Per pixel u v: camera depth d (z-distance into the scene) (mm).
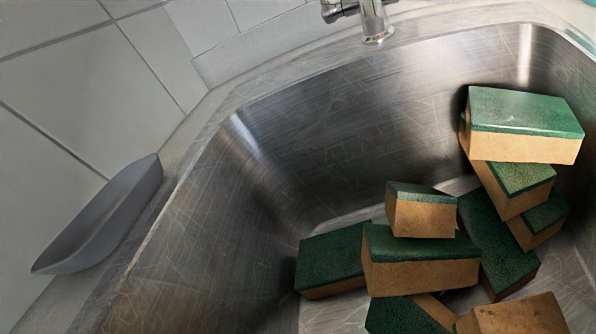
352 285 304
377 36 282
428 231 264
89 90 95
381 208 413
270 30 288
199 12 215
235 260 187
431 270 256
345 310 294
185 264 123
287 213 315
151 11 160
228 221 191
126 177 118
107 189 101
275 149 272
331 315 286
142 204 110
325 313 287
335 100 280
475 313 194
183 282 117
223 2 230
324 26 334
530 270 297
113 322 61
